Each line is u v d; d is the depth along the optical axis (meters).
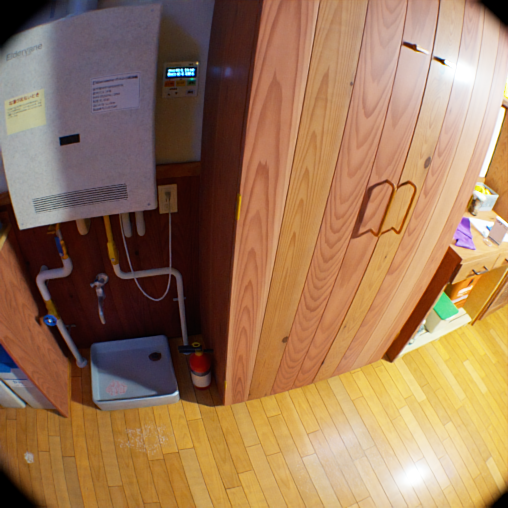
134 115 0.661
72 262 1.125
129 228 1.021
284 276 0.869
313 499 1.020
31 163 0.613
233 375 1.146
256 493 1.033
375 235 0.842
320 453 1.213
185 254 1.312
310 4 0.415
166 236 1.221
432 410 1.396
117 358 1.432
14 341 0.804
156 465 1.067
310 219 0.765
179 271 1.360
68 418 1.125
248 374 1.178
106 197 0.773
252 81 0.501
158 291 1.392
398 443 1.248
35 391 0.993
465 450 1.161
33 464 0.850
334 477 1.112
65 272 1.016
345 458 1.192
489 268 1.341
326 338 1.193
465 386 1.515
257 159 0.614
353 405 1.430
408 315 1.360
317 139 0.625
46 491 0.767
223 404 1.359
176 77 0.828
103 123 0.641
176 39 0.753
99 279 1.216
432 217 0.938
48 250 1.044
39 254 1.035
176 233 1.229
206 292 1.270
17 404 1.027
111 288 1.285
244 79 0.532
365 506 0.979
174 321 1.558
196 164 1.059
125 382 1.336
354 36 0.481
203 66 0.847
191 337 1.661
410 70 0.561
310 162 0.658
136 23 0.501
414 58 0.540
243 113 0.562
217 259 0.956
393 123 0.651
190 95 0.886
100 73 0.553
